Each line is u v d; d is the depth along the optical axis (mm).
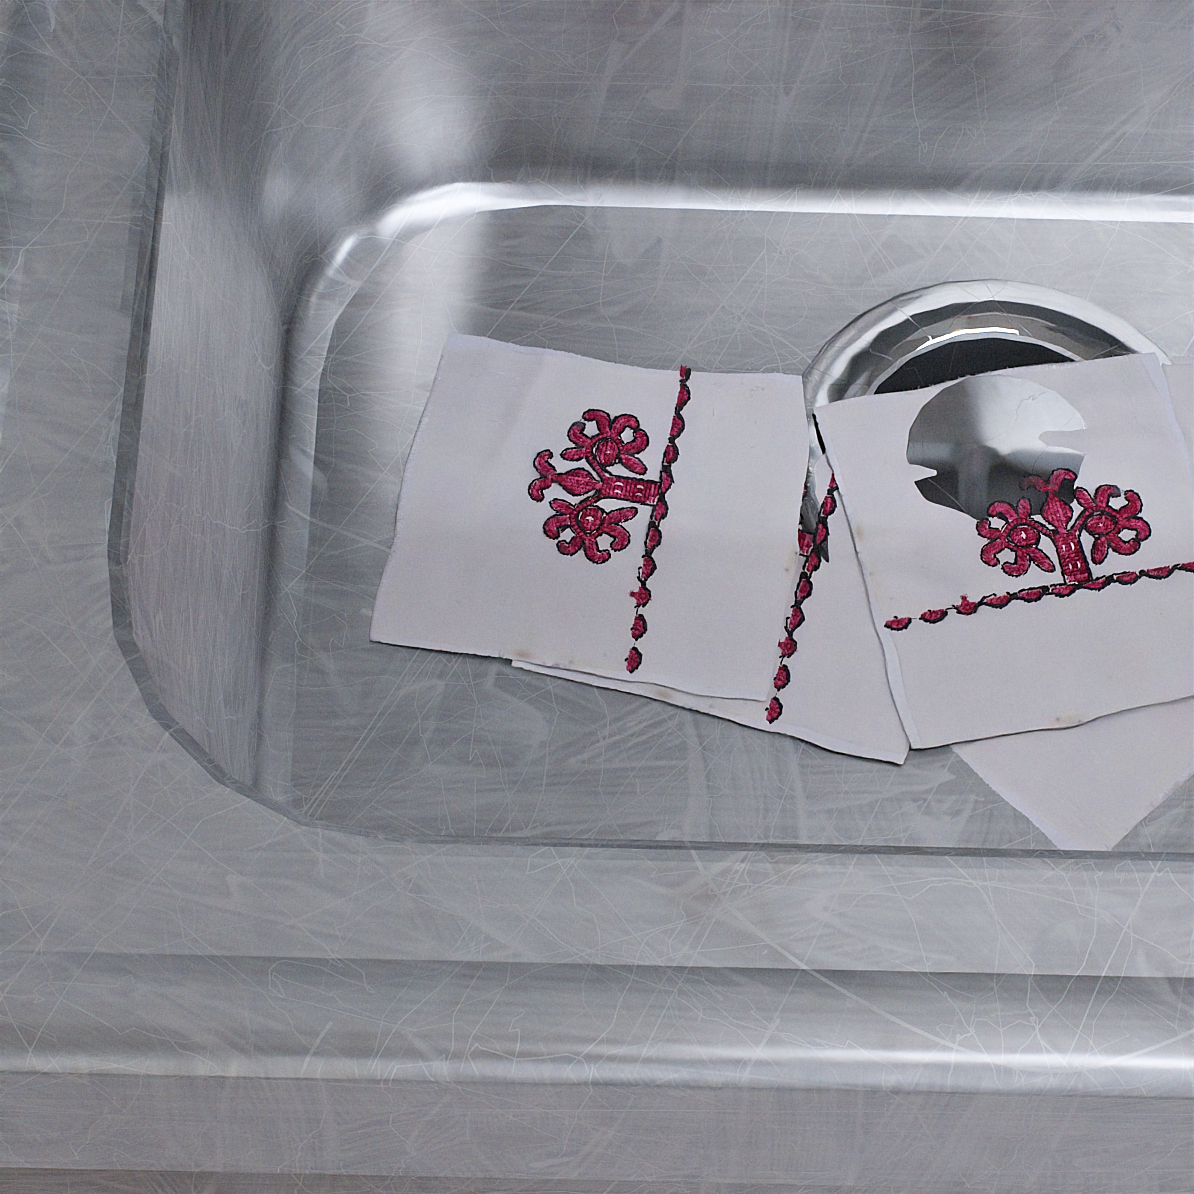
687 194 724
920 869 514
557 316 709
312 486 686
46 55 587
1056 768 659
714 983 503
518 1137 518
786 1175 532
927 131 713
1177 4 682
